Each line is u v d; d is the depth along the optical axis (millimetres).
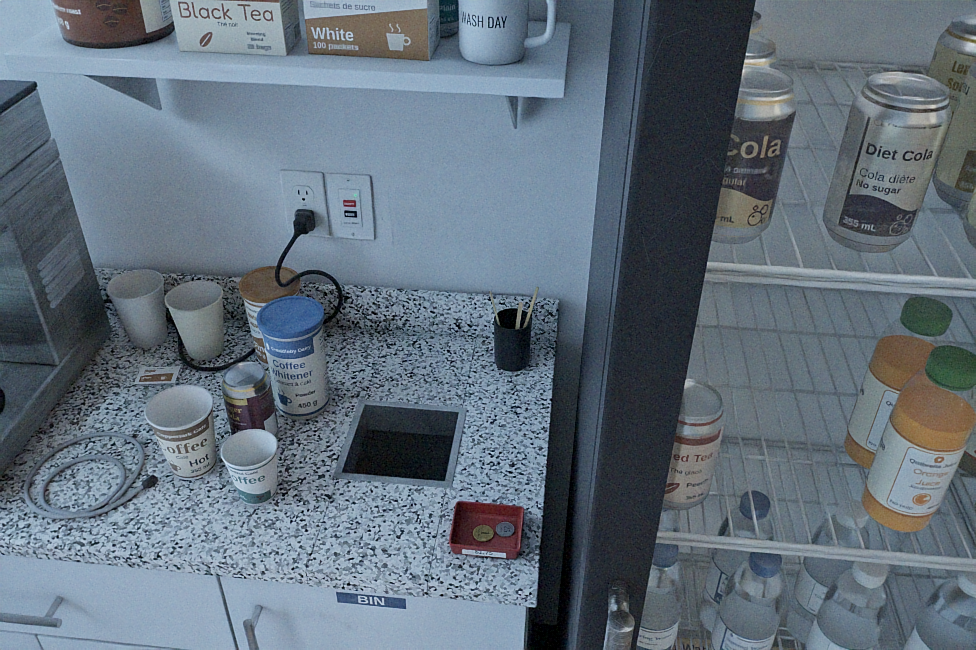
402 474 1683
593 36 1178
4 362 1309
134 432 1269
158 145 1347
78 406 1314
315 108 1283
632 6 648
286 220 1395
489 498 1171
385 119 1281
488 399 1335
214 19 1024
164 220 1427
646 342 605
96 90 1304
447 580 1062
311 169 1342
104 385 1354
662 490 687
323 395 1292
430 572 1071
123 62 1029
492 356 1422
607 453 670
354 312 1463
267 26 1022
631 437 658
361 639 1164
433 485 1187
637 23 576
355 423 1287
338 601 1120
